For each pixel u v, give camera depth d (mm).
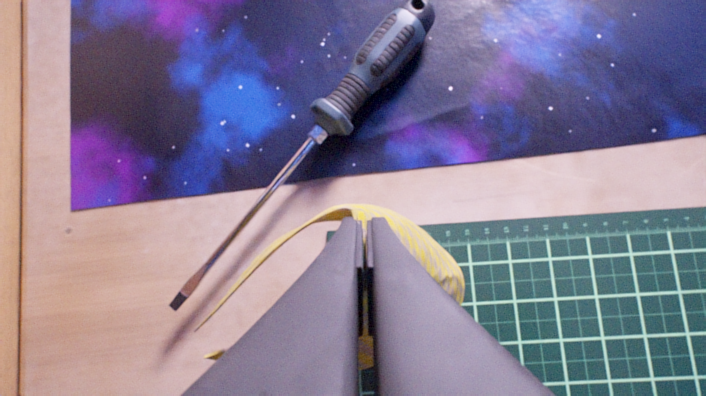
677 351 324
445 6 382
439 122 364
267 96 375
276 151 366
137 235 360
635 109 358
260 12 388
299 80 376
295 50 381
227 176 364
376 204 356
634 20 371
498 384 68
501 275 339
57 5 400
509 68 369
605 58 367
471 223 347
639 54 366
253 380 69
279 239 244
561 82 365
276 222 357
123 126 376
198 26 389
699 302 330
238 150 367
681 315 329
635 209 346
